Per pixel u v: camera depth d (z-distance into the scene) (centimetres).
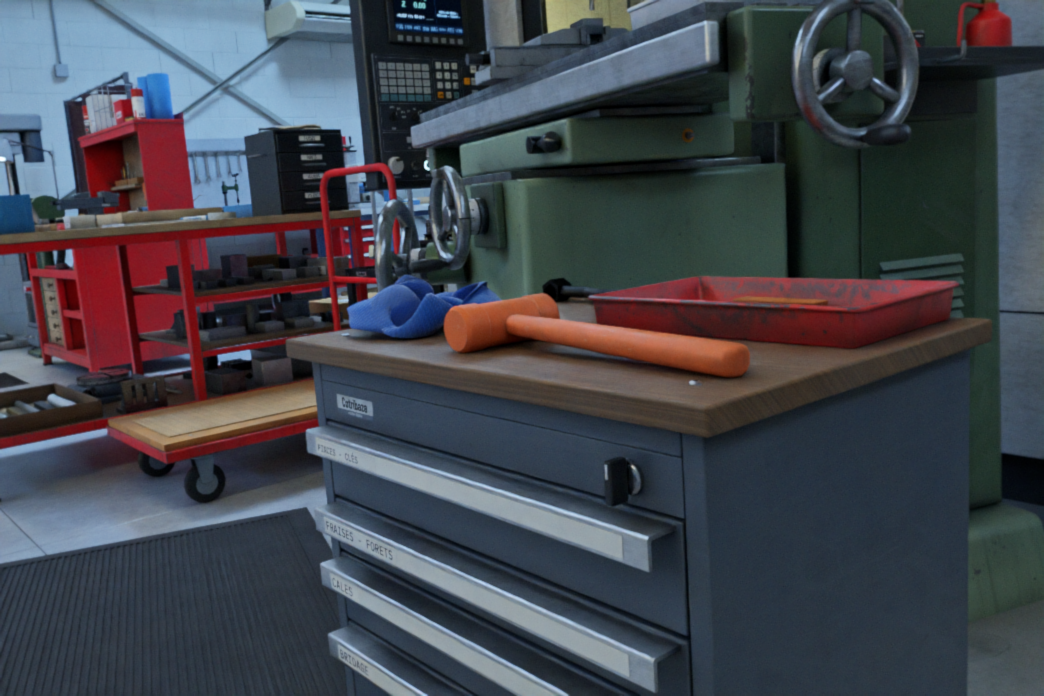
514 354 83.5
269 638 189.7
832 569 73.8
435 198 159.0
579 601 74.7
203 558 237.1
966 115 175.8
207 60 863.9
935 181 174.1
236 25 879.0
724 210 159.4
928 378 81.6
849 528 75.0
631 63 120.6
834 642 74.8
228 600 210.0
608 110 142.4
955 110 173.7
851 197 168.0
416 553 87.7
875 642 79.2
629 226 152.9
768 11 105.1
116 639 193.5
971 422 186.0
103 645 191.8
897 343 75.7
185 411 314.5
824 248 167.1
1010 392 229.9
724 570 64.6
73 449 367.4
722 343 67.1
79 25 791.6
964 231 178.3
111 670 180.8
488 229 155.2
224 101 877.1
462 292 107.2
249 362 412.0
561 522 70.1
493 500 76.4
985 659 163.5
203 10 858.0
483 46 352.7
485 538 83.6
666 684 68.5
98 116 588.5
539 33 343.8
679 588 65.9
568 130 139.4
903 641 82.4
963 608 89.8
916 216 173.4
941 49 146.2
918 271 175.0
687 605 65.8
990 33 159.1
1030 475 235.1
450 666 91.7
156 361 585.9
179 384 387.5
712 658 64.6
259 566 228.2
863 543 76.6
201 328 396.3
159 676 176.4
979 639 170.5
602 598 72.5
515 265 150.7
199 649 186.3
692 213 157.1
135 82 824.4
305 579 218.9
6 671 183.4
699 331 85.5
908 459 80.4
